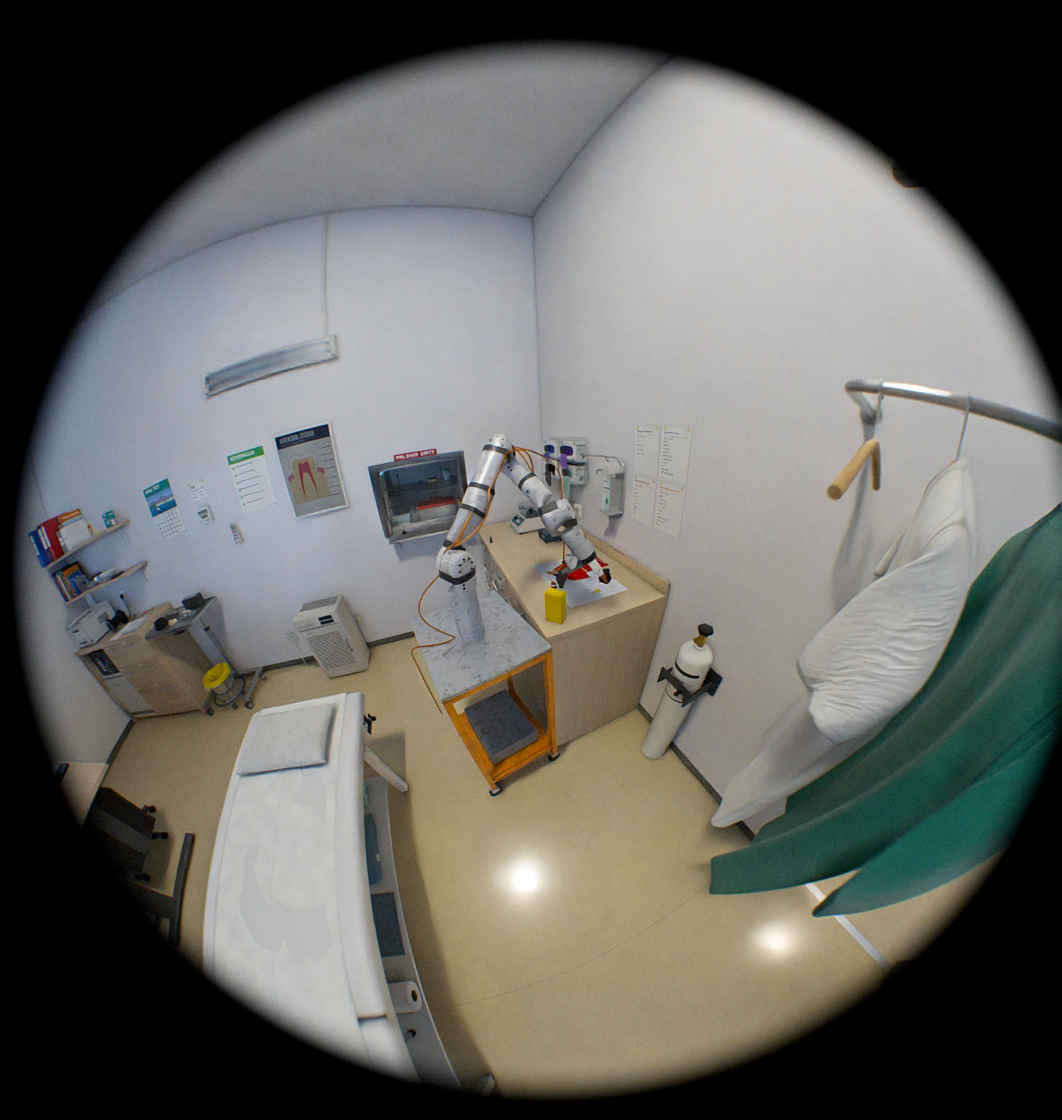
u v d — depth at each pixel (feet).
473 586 2.791
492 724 4.005
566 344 4.416
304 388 3.820
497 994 1.081
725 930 1.521
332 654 5.537
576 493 5.669
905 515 1.080
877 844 0.384
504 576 4.638
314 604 5.382
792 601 2.121
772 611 2.346
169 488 2.921
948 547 0.315
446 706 2.360
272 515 4.527
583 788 3.835
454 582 2.585
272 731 2.247
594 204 2.285
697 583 3.276
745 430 2.163
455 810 3.457
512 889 2.414
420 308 4.062
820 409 1.459
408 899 2.096
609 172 1.720
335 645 5.491
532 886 2.460
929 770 0.350
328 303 3.202
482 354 5.069
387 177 1.741
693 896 2.072
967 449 0.560
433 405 5.191
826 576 1.771
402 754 4.286
